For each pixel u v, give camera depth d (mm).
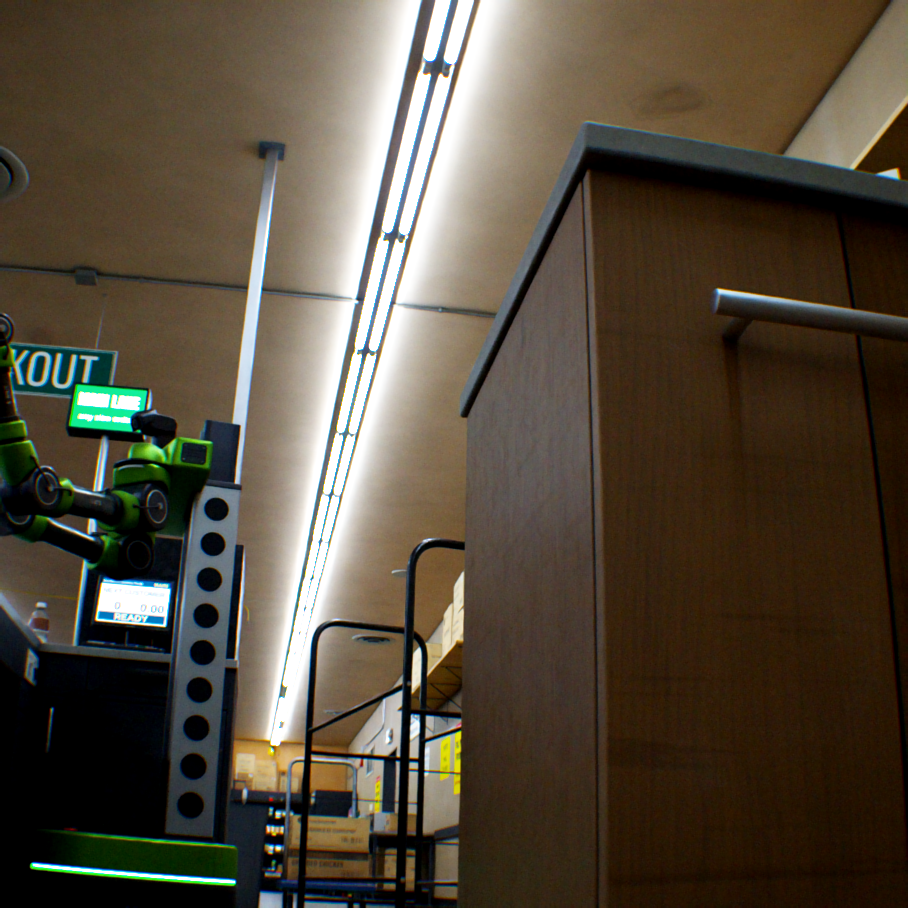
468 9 3756
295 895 16716
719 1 3776
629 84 4234
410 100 4368
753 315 992
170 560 4019
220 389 6951
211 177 4867
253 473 8312
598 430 989
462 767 1457
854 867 878
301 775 22332
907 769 921
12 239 5327
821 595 968
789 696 926
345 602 11815
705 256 1083
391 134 4577
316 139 4612
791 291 1088
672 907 840
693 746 894
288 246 5403
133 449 2569
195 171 4824
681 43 3997
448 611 9988
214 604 2656
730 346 1048
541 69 4173
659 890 844
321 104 4396
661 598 938
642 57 4083
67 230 5260
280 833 21592
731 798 883
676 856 857
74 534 2810
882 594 980
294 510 9075
